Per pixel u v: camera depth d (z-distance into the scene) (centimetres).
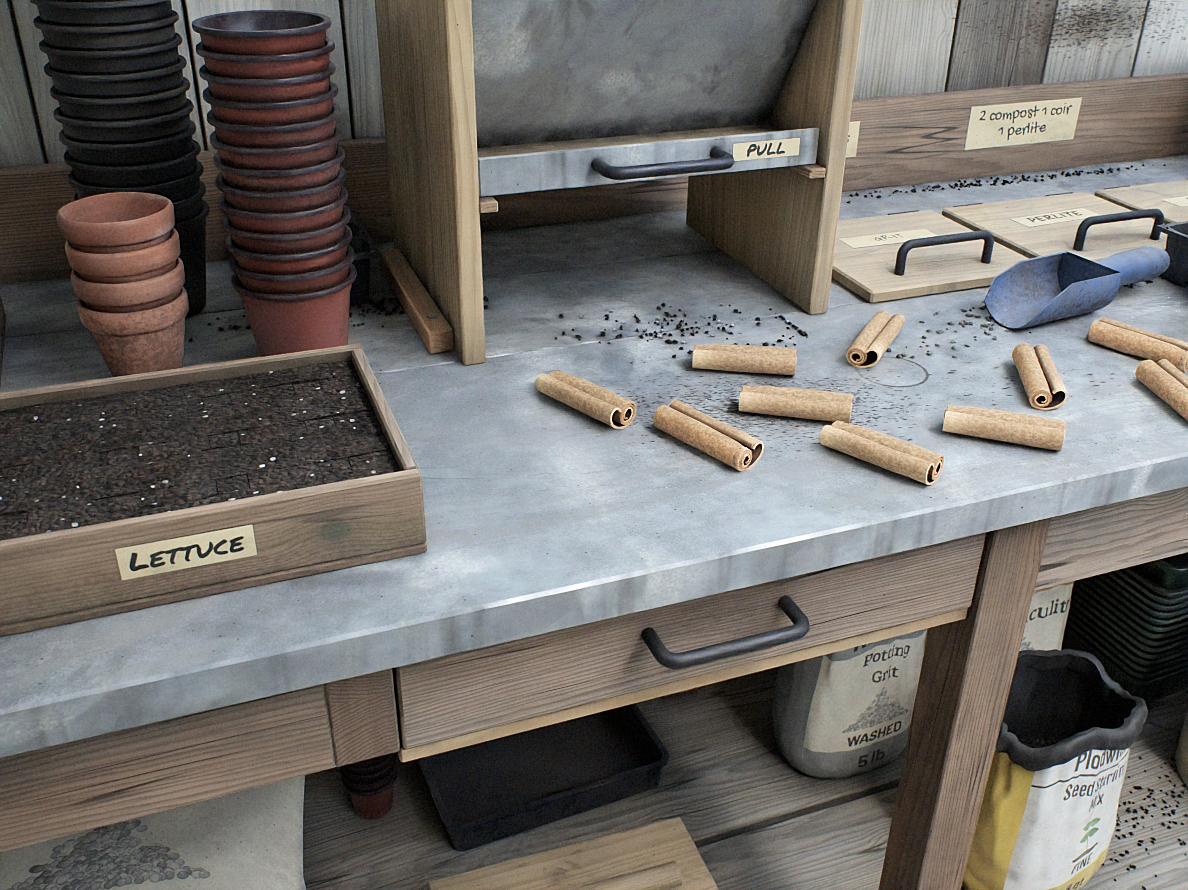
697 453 77.8
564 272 107.7
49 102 101.7
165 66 87.5
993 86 136.9
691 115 96.5
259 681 59.7
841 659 130.6
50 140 103.2
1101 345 94.1
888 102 128.1
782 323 97.6
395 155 101.6
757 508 71.8
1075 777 112.8
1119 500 78.3
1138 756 144.4
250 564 63.1
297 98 76.4
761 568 69.0
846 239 112.8
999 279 99.0
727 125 98.9
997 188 133.2
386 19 95.5
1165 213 121.4
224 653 59.0
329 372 77.7
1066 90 136.1
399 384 86.5
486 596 63.5
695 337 94.8
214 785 66.8
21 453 67.5
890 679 134.1
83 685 56.8
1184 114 144.4
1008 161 137.9
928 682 91.8
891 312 100.0
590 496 72.8
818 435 80.3
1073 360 91.7
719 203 112.0
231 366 76.5
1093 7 136.8
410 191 97.9
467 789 137.7
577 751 143.5
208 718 64.5
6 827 63.0
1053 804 114.2
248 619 61.5
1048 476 75.7
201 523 60.9
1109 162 143.7
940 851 97.2
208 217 107.3
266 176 77.5
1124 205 124.9
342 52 108.6
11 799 62.3
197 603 62.7
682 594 67.7
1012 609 85.3
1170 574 140.8
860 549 71.4
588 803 134.3
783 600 76.3
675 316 98.6
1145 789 139.6
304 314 83.3
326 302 83.7
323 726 67.7
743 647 72.2
